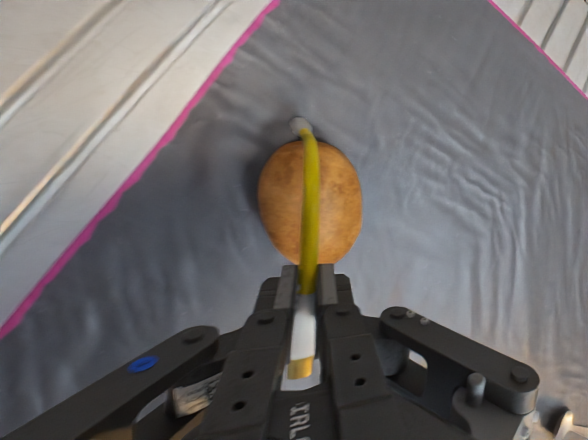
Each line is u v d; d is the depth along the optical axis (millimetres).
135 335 202
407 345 101
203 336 84
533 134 416
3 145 174
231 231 240
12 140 176
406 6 333
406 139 326
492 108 384
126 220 205
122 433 61
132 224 206
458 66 363
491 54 388
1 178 173
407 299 315
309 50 280
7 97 177
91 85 199
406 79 329
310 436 64
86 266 191
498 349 370
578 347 444
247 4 254
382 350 105
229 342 90
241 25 252
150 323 207
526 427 83
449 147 351
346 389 71
